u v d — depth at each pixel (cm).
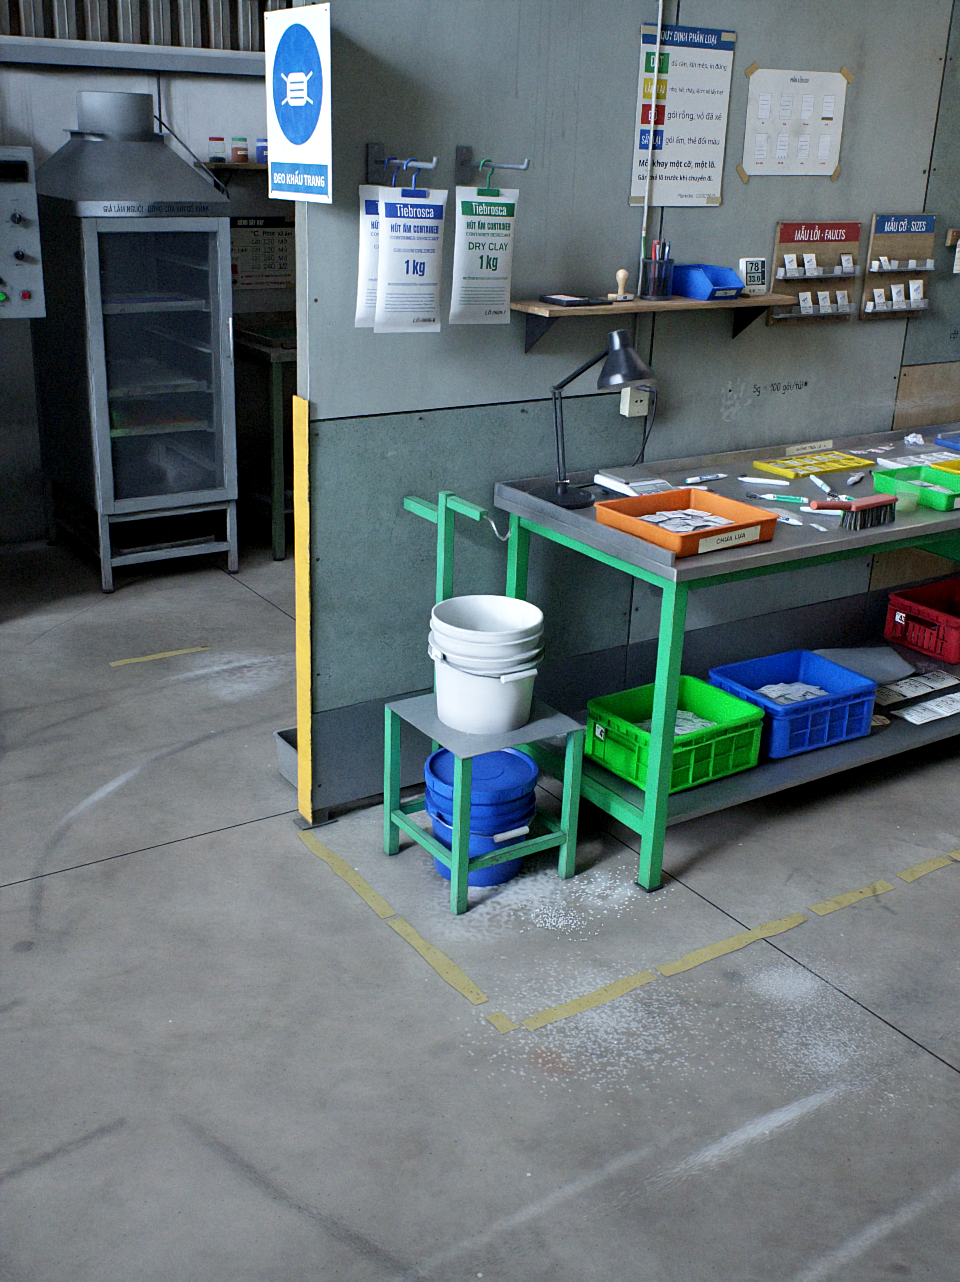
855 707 362.2
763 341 378.8
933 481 365.4
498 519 346.9
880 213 387.7
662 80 331.9
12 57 502.4
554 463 351.3
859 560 432.2
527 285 329.3
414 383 320.4
